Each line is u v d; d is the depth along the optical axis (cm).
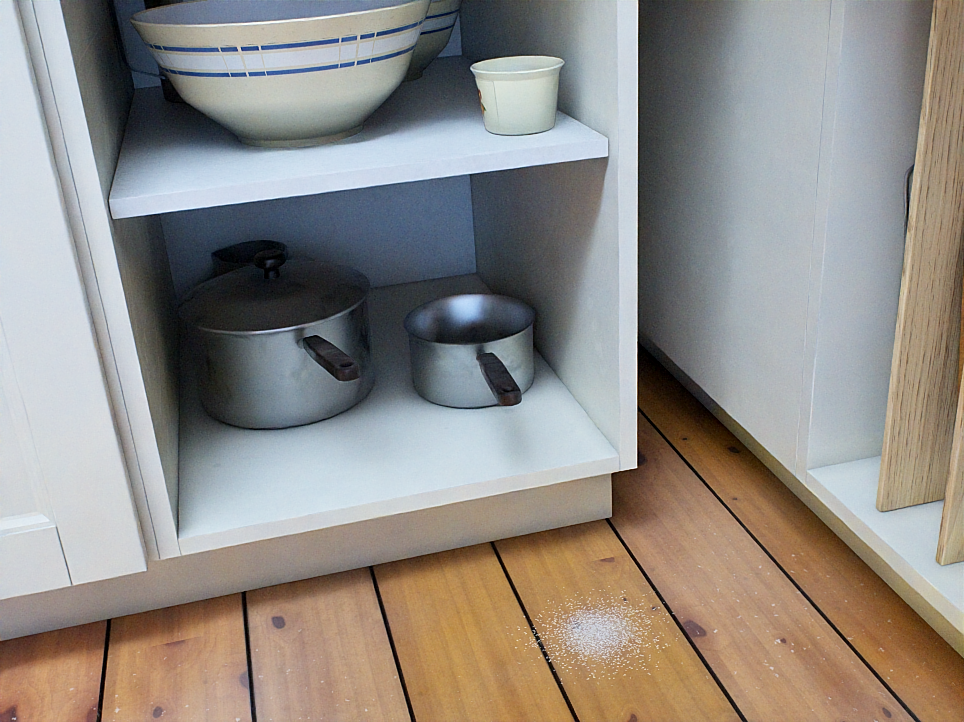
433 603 100.5
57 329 80.2
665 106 113.3
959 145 76.6
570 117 98.0
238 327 104.6
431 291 143.6
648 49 115.3
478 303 119.8
